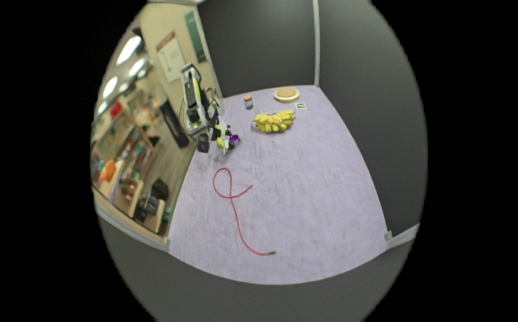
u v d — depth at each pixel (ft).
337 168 1.535
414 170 0.445
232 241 1.268
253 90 3.591
